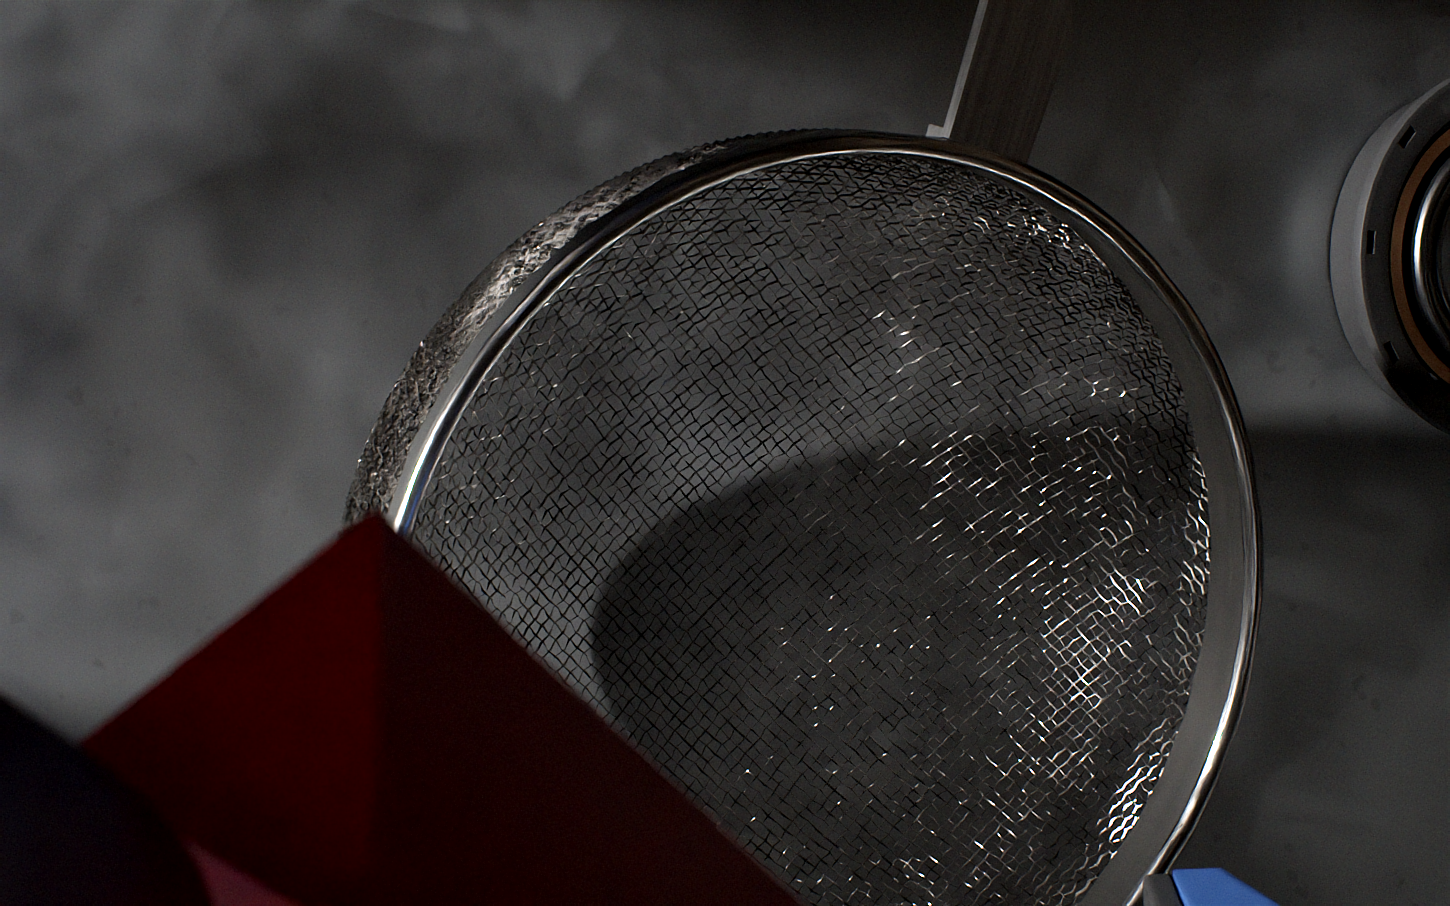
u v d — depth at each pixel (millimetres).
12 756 87
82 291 307
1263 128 357
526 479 325
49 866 82
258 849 99
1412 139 356
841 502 334
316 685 95
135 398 310
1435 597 368
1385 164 354
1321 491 362
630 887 79
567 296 326
